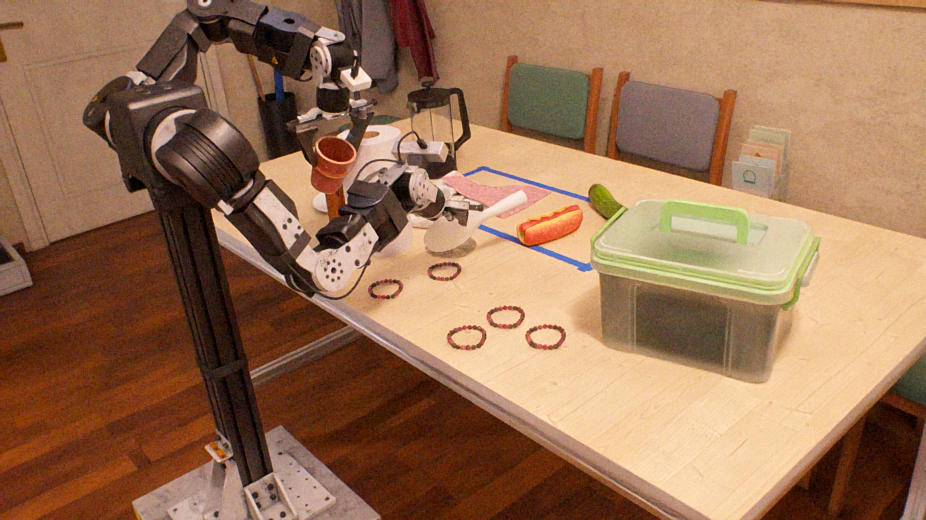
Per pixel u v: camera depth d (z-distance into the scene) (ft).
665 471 3.078
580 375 3.704
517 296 4.437
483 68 10.119
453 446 7.374
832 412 3.315
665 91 7.753
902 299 4.084
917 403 5.414
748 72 7.283
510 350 3.944
